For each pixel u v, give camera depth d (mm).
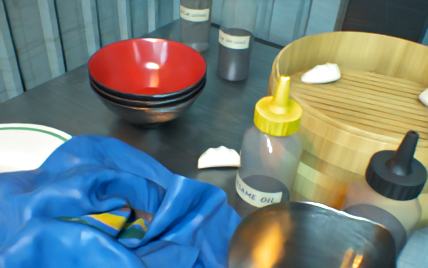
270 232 334
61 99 699
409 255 495
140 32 965
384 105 594
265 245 344
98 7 833
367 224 306
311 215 321
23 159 535
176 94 574
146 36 904
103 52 653
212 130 659
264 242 341
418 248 504
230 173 584
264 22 1063
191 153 613
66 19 780
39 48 755
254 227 319
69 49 812
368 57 667
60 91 717
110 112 680
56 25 752
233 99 733
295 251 352
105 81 642
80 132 635
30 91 711
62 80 745
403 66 653
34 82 774
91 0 796
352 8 827
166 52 692
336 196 501
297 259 358
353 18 835
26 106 677
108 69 657
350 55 669
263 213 313
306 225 330
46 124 645
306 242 342
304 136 492
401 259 490
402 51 643
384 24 809
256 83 781
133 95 558
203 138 642
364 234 312
